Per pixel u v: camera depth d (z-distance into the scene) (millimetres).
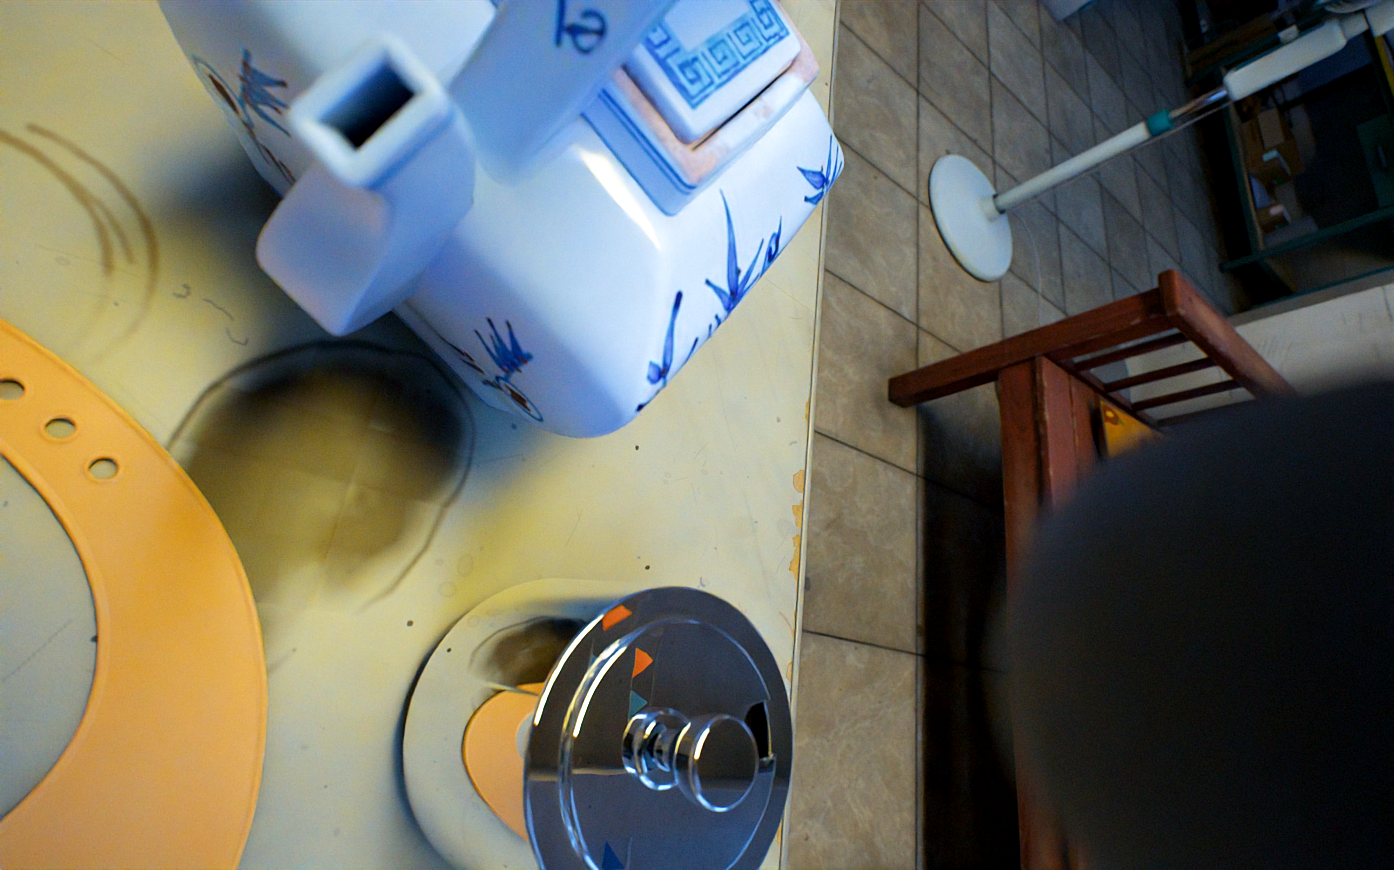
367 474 210
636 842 151
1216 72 4049
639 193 151
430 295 168
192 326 192
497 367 177
